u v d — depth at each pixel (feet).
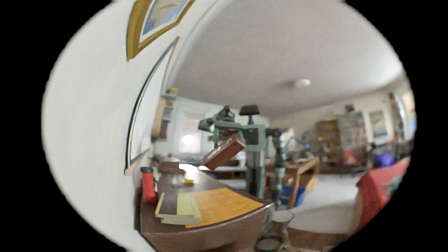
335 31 1.545
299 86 6.406
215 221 0.667
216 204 1.072
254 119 14.739
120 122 0.626
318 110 10.639
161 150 7.759
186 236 0.423
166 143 8.148
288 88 7.418
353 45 1.671
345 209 1.249
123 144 0.733
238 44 3.822
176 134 8.776
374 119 4.592
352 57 2.493
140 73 0.754
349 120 6.828
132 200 0.629
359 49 1.626
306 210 2.549
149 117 2.173
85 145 0.189
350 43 1.683
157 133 3.771
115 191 0.356
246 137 2.991
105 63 0.208
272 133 2.735
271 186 6.675
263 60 4.808
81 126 0.168
